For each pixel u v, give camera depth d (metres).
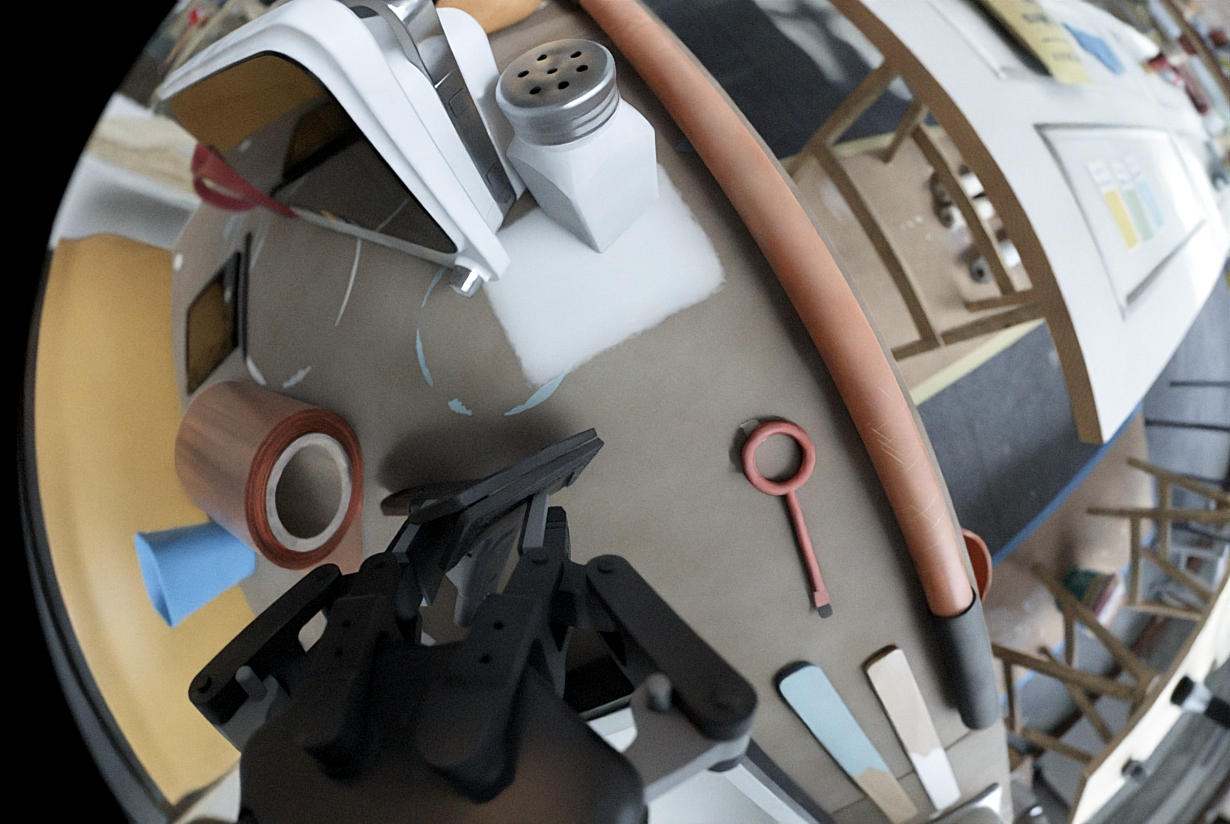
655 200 0.170
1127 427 1.236
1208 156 0.335
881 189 0.983
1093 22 0.241
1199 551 1.065
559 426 0.180
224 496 0.076
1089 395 0.281
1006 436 1.118
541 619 0.074
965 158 0.267
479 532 0.105
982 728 0.206
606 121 0.095
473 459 0.175
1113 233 0.266
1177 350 1.297
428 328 0.165
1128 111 0.265
